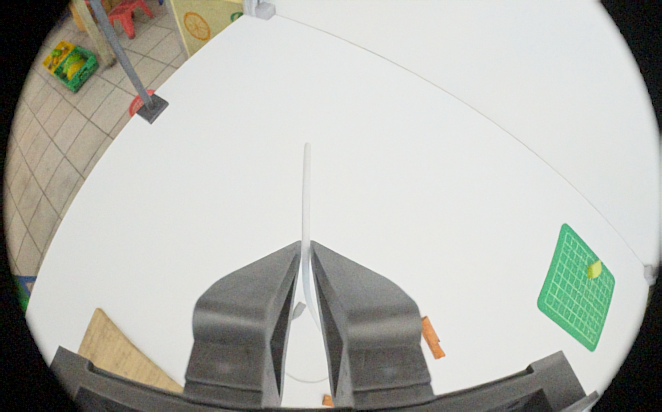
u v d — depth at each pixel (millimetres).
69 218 439
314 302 447
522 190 549
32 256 1071
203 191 490
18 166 1242
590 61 320
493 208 528
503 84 503
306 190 133
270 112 554
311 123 552
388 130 562
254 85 574
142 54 1628
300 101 568
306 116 557
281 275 94
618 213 506
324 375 407
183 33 1008
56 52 1410
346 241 484
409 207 513
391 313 70
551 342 441
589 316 460
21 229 1105
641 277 507
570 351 433
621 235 541
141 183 483
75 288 395
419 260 483
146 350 384
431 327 424
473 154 564
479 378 415
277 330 103
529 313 461
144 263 436
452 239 500
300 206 497
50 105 1442
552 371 55
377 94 590
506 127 589
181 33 1013
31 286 1006
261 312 68
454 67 546
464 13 423
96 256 425
